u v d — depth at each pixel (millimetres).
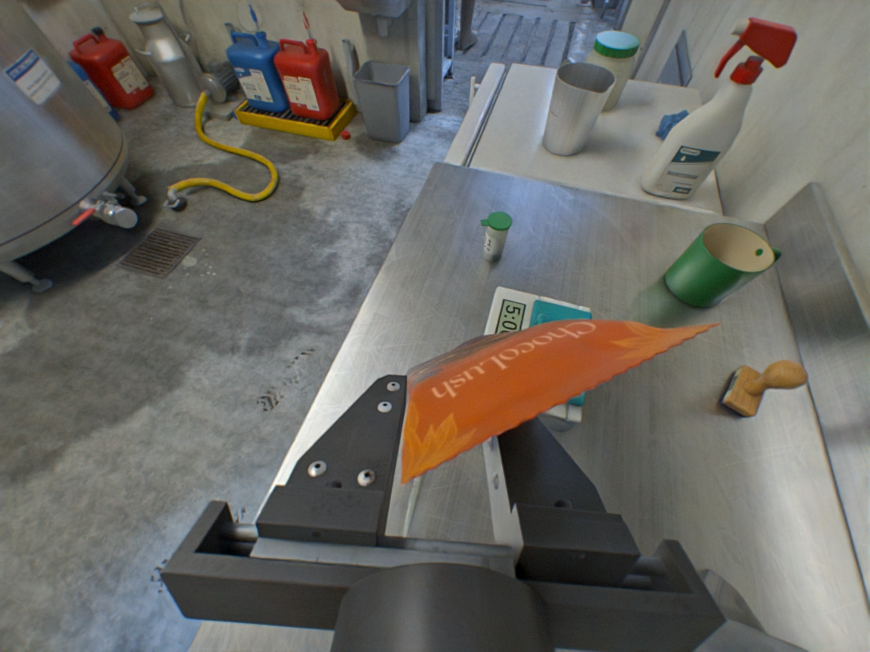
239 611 92
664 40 1398
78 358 1406
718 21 945
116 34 2412
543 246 524
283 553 91
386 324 451
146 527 1098
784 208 517
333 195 1940
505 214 457
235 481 1169
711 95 871
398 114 2034
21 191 1256
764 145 620
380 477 114
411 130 2285
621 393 403
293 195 1938
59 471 1183
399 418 140
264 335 1466
